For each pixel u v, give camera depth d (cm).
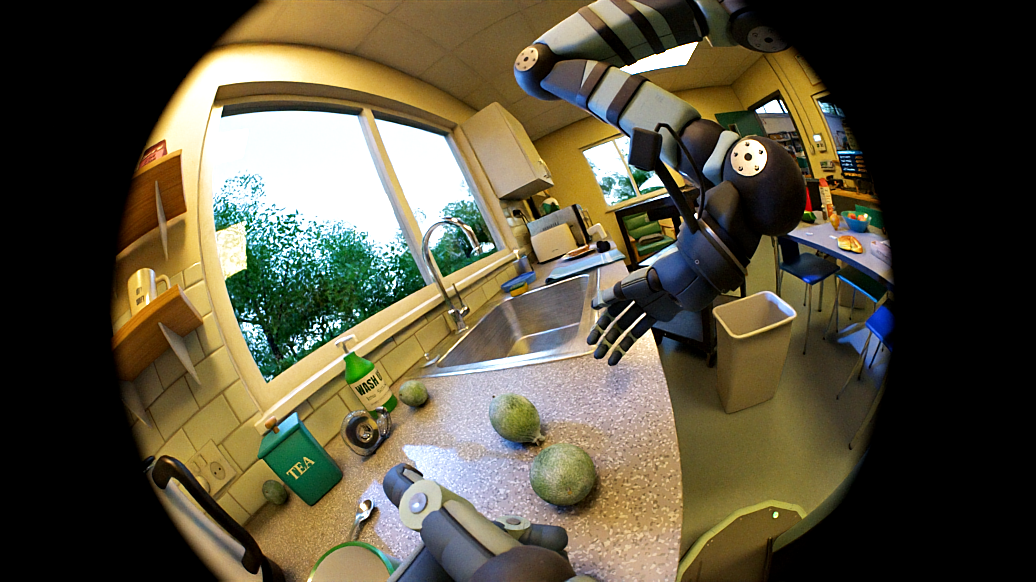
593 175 306.5
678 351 132.2
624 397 21.8
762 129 108.6
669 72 125.2
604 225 327.9
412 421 35.5
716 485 45.2
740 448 50.0
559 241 134.0
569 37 11.7
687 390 100.2
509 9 53.9
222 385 19.2
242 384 23.6
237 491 12.0
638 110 12.5
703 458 60.6
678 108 9.8
